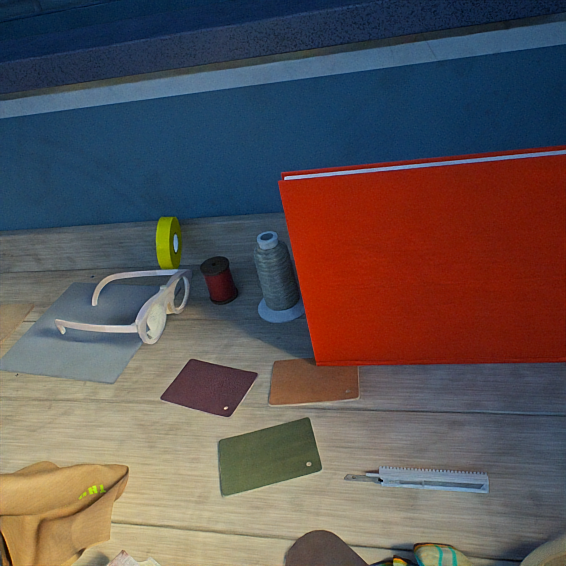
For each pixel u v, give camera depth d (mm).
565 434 542
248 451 594
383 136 745
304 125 758
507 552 466
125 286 892
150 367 734
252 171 815
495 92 684
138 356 756
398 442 571
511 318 585
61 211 930
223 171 824
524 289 562
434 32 658
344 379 648
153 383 709
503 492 508
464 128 717
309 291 606
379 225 545
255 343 732
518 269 549
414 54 677
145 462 612
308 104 739
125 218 912
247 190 835
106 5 837
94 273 951
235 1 783
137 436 644
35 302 914
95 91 789
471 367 631
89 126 824
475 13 611
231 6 759
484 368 626
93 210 916
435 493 520
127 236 903
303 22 651
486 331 600
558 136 700
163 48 702
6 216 961
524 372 611
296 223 558
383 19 632
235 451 597
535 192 500
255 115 763
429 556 451
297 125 759
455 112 708
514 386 599
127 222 917
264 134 777
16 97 820
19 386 754
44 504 544
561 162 481
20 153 878
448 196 516
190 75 748
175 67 714
